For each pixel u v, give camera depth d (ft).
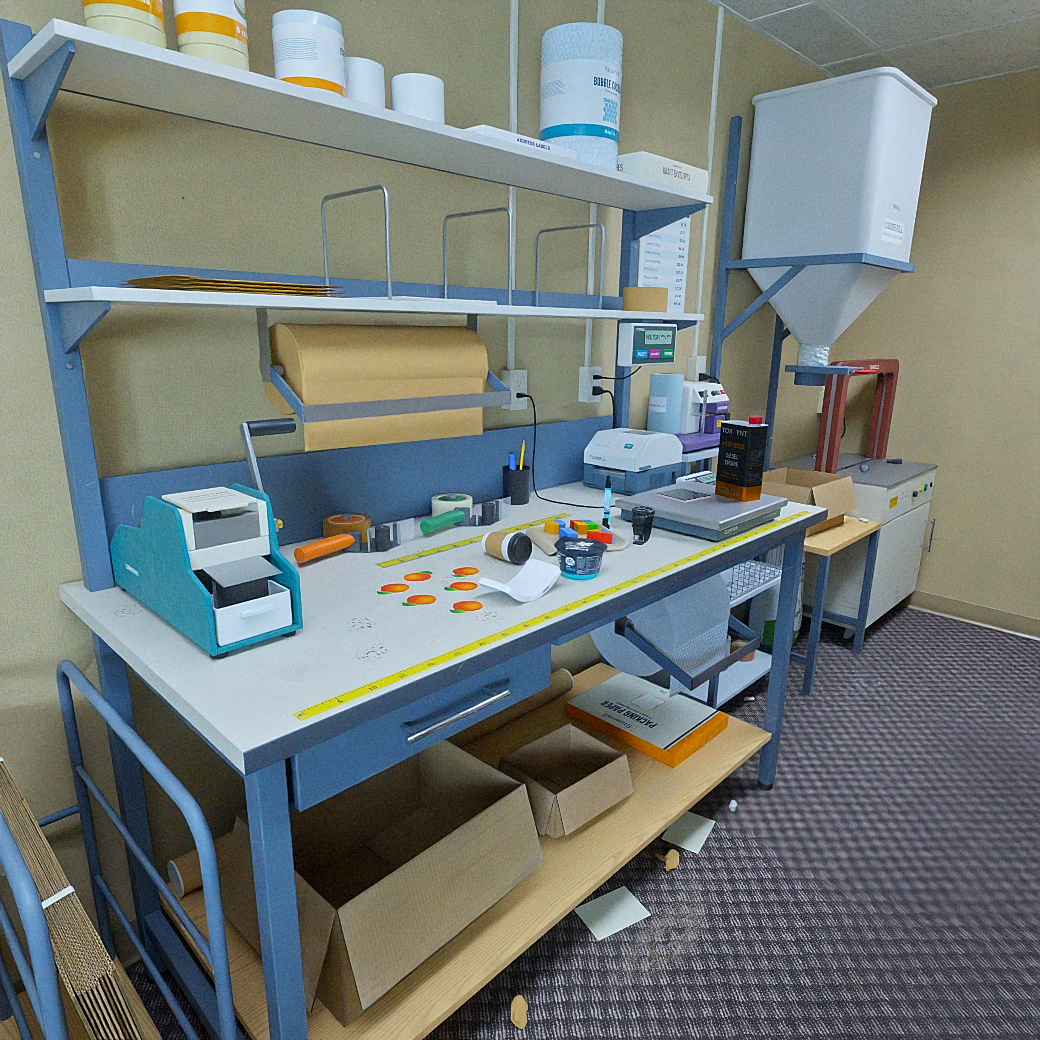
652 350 6.420
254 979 4.338
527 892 5.031
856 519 10.010
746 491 5.846
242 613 3.407
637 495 6.056
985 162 10.320
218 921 2.984
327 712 2.961
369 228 5.440
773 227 8.470
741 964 5.255
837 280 8.230
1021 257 10.226
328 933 3.850
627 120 7.296
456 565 4.800
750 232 8.673
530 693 4.121
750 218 8.643
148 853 4.795
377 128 4.283
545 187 6.003
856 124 7.662
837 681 9.517
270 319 5.024
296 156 4.933
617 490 6.929
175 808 5.232
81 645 4.558
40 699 4.450
